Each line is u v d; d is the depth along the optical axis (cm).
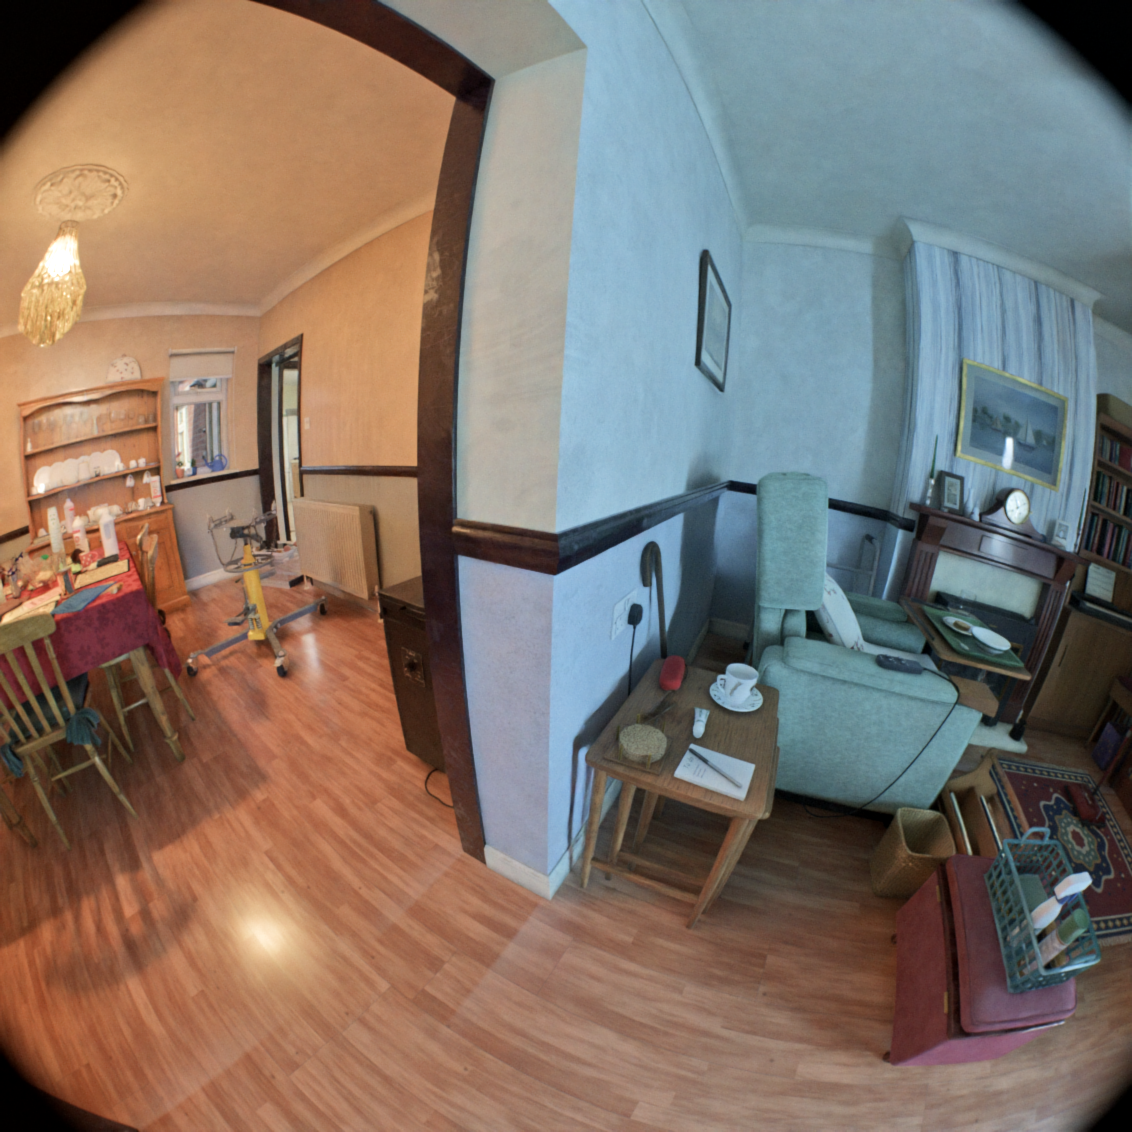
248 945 60.1
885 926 74.8
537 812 85.2
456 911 88.4
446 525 70.1
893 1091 27.8
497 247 50.7
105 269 82.5
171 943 48.0
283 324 241.7
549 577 64.6
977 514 134.9
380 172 118.5
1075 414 95.2
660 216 70.3
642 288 70.3
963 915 45.5
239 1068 27.8
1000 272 93.0
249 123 51.5
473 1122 35.5
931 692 86.5
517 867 95.9
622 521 81.7
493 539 65.3
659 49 44.9
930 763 90.6
